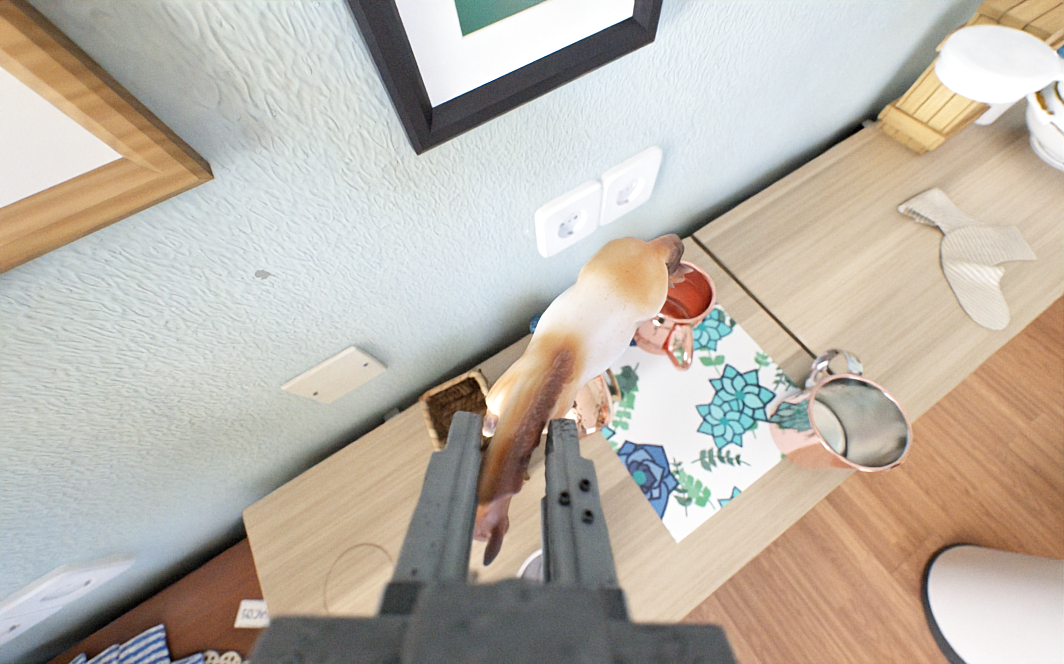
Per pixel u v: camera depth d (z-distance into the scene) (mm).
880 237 606
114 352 249
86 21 140
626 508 467
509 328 582
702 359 538
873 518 1098
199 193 205
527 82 247
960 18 619
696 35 319
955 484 1123
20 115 144
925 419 1201
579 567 99
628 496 473
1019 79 419
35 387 238
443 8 194
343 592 447
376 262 318
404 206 288
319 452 549
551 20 231
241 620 528
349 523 477
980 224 603
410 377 524
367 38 181
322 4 173
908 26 534
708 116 427
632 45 269
